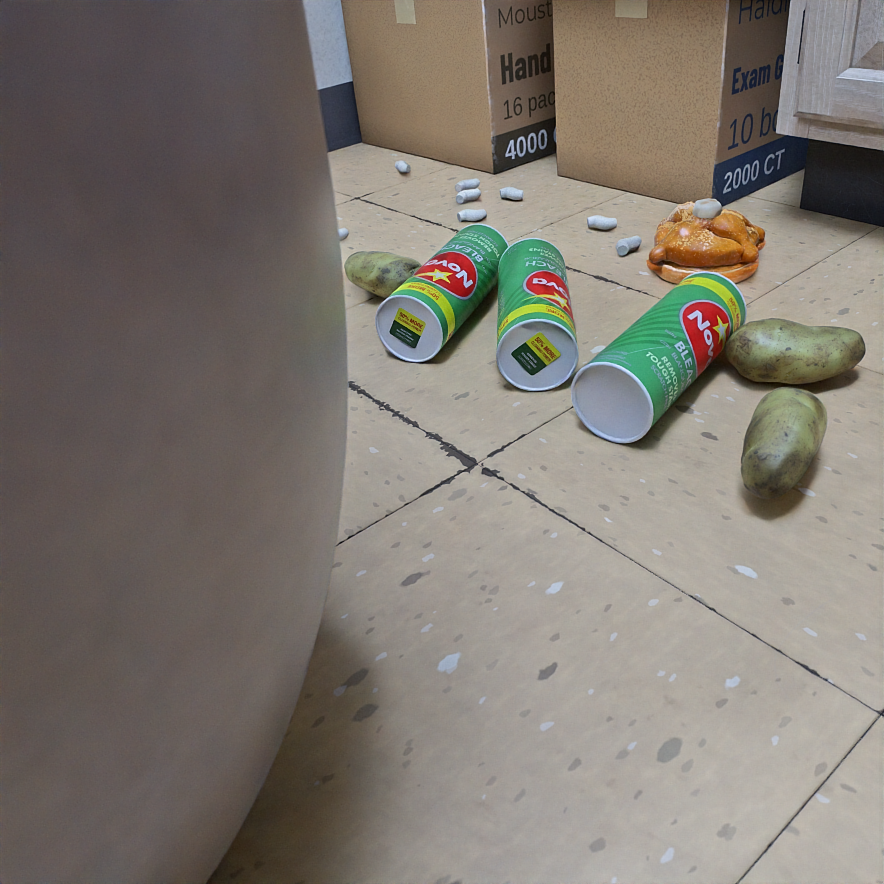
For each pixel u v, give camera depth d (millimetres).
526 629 456
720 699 404
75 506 150
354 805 376
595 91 1021
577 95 1047
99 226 141
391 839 361
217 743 227
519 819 363
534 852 349
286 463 220
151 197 152
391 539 531
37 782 164
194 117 161
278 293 202
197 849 253
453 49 1126
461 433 626
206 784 232
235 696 226
